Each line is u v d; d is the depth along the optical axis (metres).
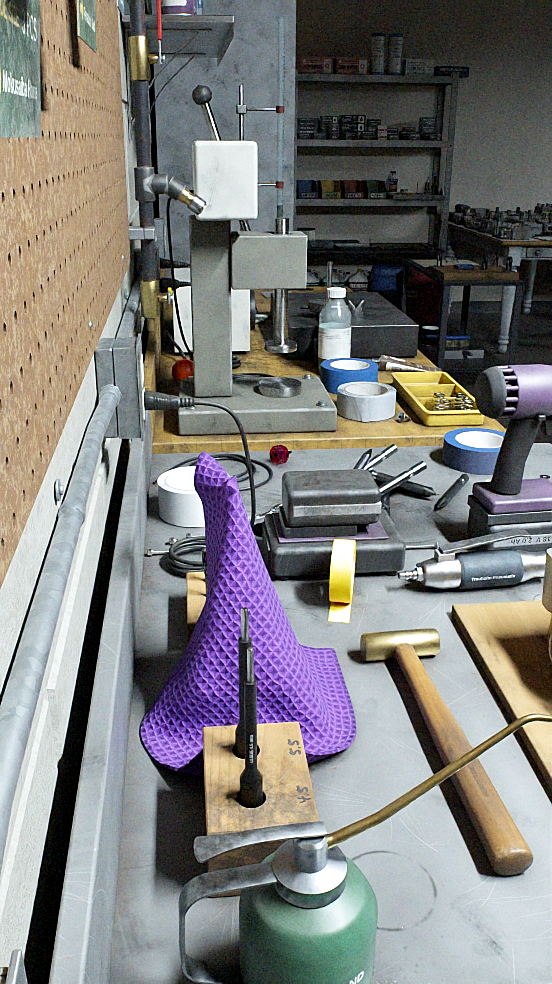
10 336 0.364
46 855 0.538
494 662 0.820
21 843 0.466
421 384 1.769
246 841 0.459
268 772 0.608
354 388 1.619
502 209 6.796
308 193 6.279
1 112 0.250
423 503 1.207
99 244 0.760
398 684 0.807
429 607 0.940
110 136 0.910
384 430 1.505
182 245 2.901
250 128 2.775
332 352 1.808
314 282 6.562
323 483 0.992
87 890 0.462
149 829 0.635
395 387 1.736
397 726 0.749
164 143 2.768
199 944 0.543
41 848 0.523
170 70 2.684
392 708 0.773
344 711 0.765
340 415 1.580
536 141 6.612
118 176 1.010
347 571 0.909
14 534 0.359
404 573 0.961
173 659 0.844
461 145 6.572
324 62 5.981
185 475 1.190
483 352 4.891
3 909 0.417
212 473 0.742
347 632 0.892
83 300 0.629
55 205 0.503
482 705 0.777
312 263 6.821
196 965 0.497
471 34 6.264
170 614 0.924
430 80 6.033
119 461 1.194
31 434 0.405
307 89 6.309
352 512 0.982
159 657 0.848
